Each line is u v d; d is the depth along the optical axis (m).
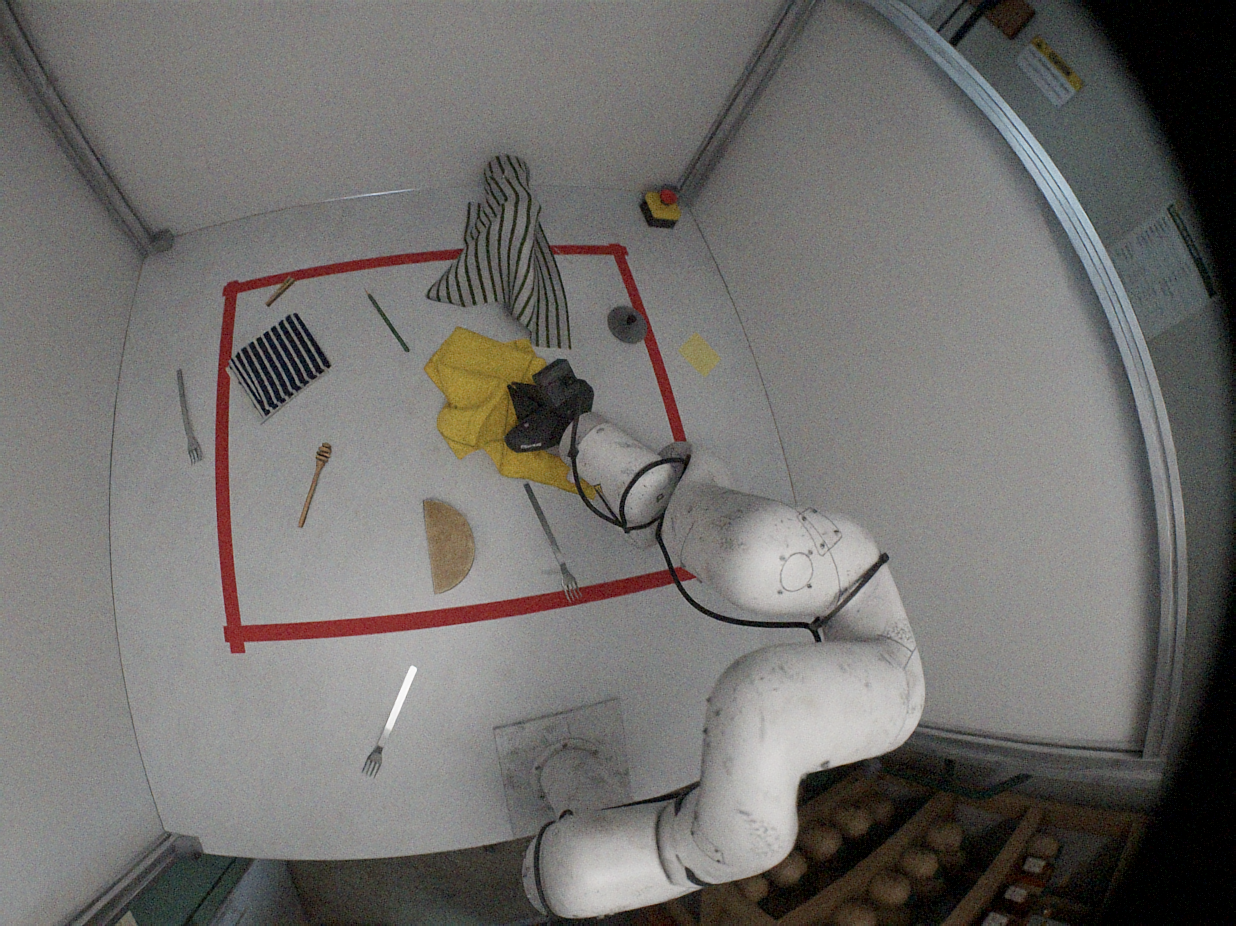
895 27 0.240
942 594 0.423
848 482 0.624
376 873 1.127
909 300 0.435
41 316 0.431
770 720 0.171
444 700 0.618
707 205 0.855
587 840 0.254
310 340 0.711
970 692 0.342
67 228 0.461
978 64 0.311
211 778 0.531
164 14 0.297
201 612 0.599
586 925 1.130
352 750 0.581
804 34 0.400
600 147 0.774
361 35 0.460
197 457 0.651
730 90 0.601
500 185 0.675
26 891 0.157
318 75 0.513
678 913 0.887
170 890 0.499
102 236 0.568
